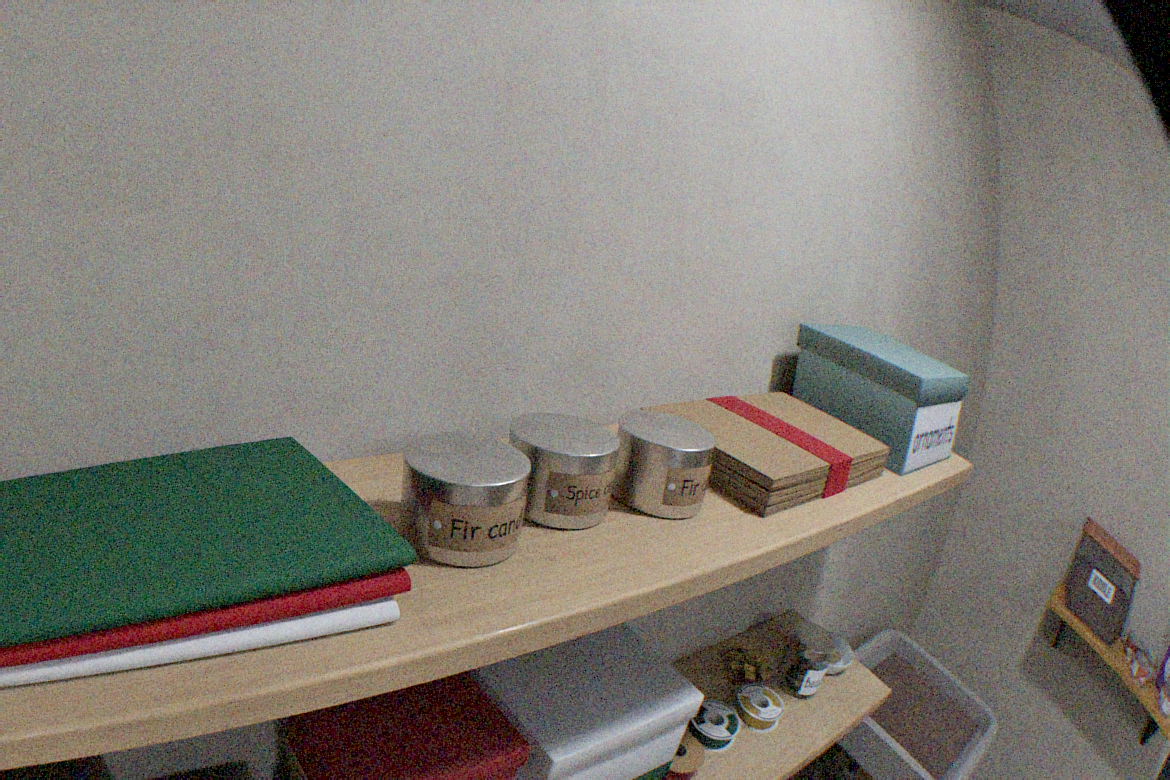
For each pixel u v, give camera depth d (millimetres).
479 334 518
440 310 502
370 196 454
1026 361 726
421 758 455
